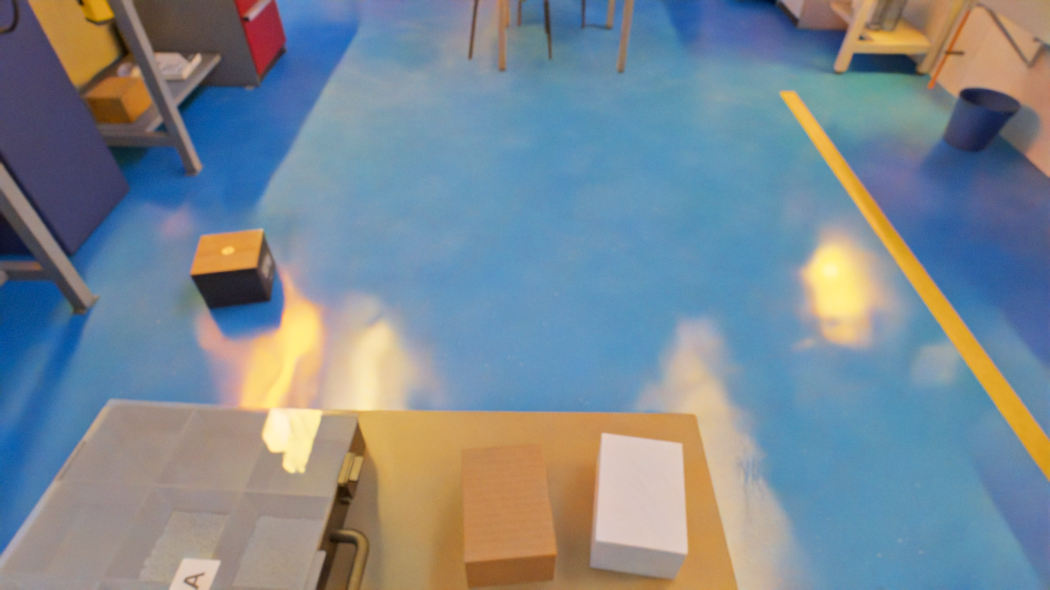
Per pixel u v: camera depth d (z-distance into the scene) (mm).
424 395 1755
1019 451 1645
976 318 2021
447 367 1834
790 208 2478
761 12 4234
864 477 1581
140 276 2117
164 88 2356
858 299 2082
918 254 2268
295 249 2238
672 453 543
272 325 1952
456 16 4088
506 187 2563
